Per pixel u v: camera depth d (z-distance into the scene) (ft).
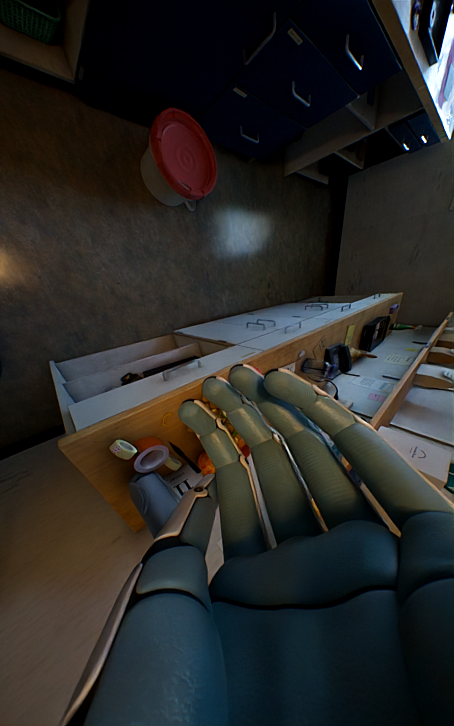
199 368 2.269
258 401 0.305
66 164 2.834
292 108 3.129
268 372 0.254
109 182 3.182
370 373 4.426
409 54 2.497
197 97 2.770
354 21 2.105
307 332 3.157
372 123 3.846
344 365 3.871
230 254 5.050
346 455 0.225
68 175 2.877
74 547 1.919
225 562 0.210
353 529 0.169
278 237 5.956
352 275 7.959
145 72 2.379
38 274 2.982
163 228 3.883
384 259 7.071
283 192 5.559
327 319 3.866
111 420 1.503
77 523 2.119
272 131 3.581
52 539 2.002
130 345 3.814
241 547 0.227
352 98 3.065
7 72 2.328
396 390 2.366
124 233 3.508
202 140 3.130
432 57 2.709
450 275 6.156
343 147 4.393
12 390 3.182
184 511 0.257
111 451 1.416
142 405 1.654
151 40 2.079
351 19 2.085
